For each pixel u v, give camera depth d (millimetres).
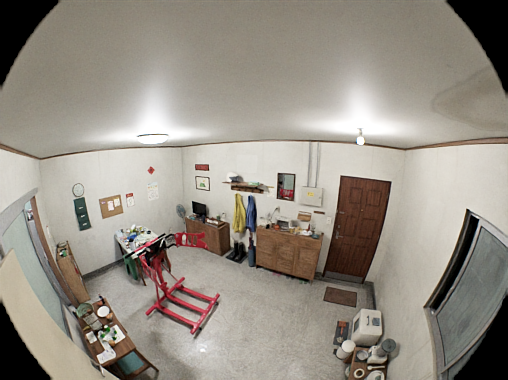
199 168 3981
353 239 2503
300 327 1822
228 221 3840
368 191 2252
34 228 860
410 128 791
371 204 2262
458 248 515
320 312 2049
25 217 467
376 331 1171
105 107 565
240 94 712
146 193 3480
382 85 402
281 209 3107
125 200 3003
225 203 3776
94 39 132
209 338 1634
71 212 1875
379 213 2208
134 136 1659
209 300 2245
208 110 975
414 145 1353
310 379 989
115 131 1171
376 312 1461
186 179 4337
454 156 633
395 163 1941
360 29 183
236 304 2311
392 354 700
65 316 567
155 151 3541
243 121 1363
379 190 2157
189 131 1795
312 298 2374
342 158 2385
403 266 1406
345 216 2523
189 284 2681
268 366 1248
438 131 595
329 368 1083
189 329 1731
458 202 585
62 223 1680
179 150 4184
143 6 116
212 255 3707
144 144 2765
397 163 1923
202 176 3991
